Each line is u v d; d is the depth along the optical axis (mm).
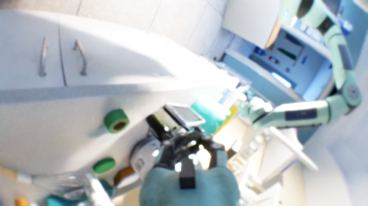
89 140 251
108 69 343
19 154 132
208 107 494
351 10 877
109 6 878
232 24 1892
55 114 164
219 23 1987
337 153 852
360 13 725
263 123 369
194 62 854
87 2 751
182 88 388
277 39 4131
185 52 1021
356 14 808
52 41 323
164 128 322
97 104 215
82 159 269
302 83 3610
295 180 1005
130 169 496
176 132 592
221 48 2554
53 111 159
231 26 1923
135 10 1041
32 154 155
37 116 141
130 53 513
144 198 110
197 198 93
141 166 394
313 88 2940
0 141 96
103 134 272
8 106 99
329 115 245
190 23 1575
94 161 309
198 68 765
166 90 338
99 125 247
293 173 1119
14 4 395
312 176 932
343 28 1008
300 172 1171
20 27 287
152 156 375
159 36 1173
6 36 211
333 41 314
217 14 1812
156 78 423
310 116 286
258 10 1470
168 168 154
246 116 531
